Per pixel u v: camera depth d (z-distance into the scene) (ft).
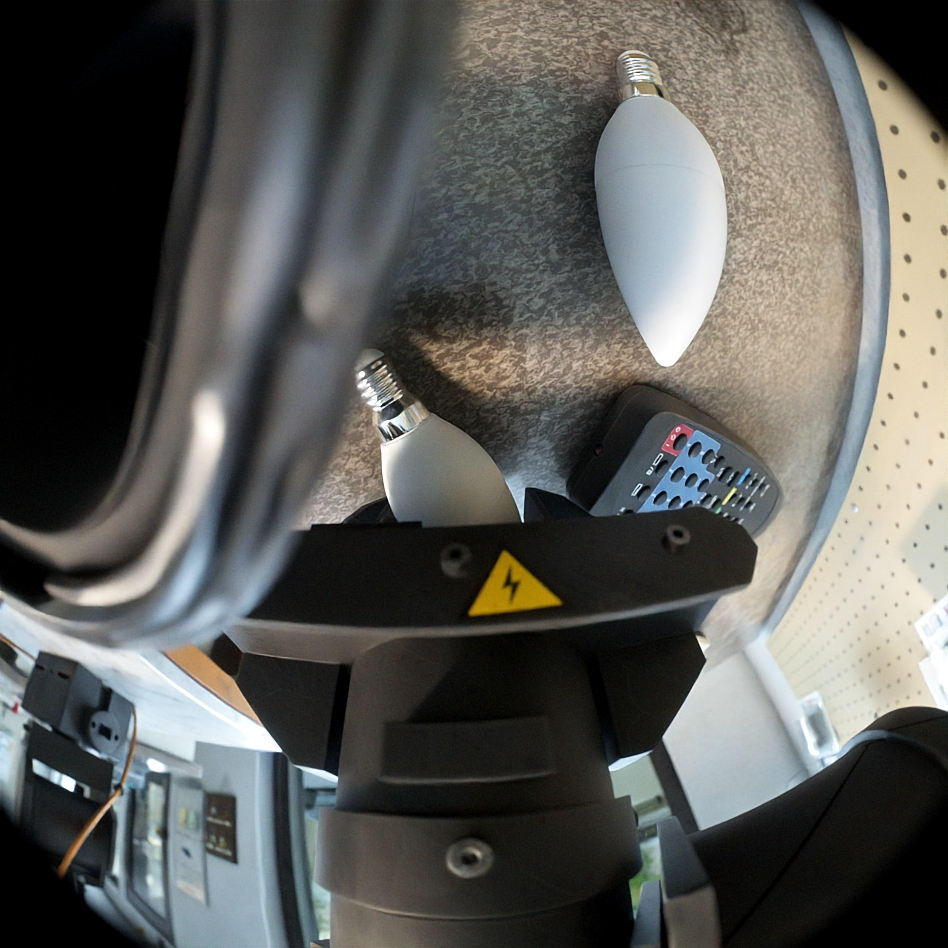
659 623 0.221
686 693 0.196
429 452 0.323
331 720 0.195
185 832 2.485
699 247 0.200
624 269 0.247
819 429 0.571
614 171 0.204
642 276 0.236
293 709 0.197
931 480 0.341
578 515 0.369
